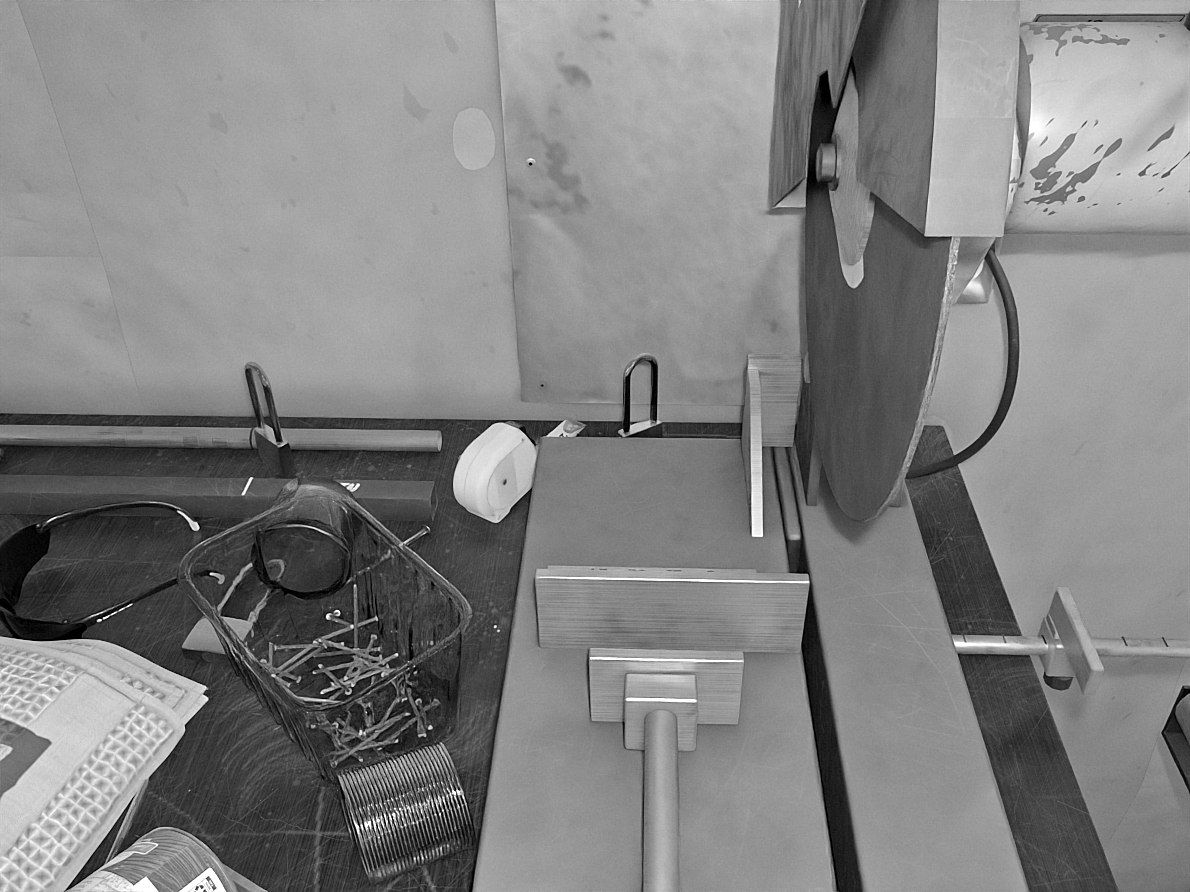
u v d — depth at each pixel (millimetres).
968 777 591
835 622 688
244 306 957
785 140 663
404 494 880
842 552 742
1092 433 999
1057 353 951
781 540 753
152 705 703
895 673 653
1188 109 500
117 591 828
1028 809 661
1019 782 677
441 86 835
